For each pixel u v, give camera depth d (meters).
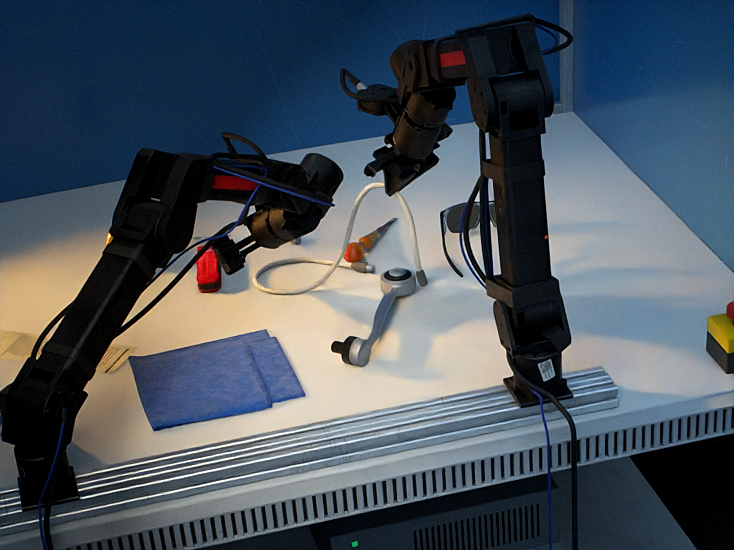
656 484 3.387
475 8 2.818
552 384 2.090
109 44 2.588
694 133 2.494
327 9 2.711
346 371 2.209
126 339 2.272
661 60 2.553
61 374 1.844
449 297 2.385
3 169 2.622
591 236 2.557
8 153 2.612
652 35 2.565
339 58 2.767
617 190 2.699
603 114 2.840
